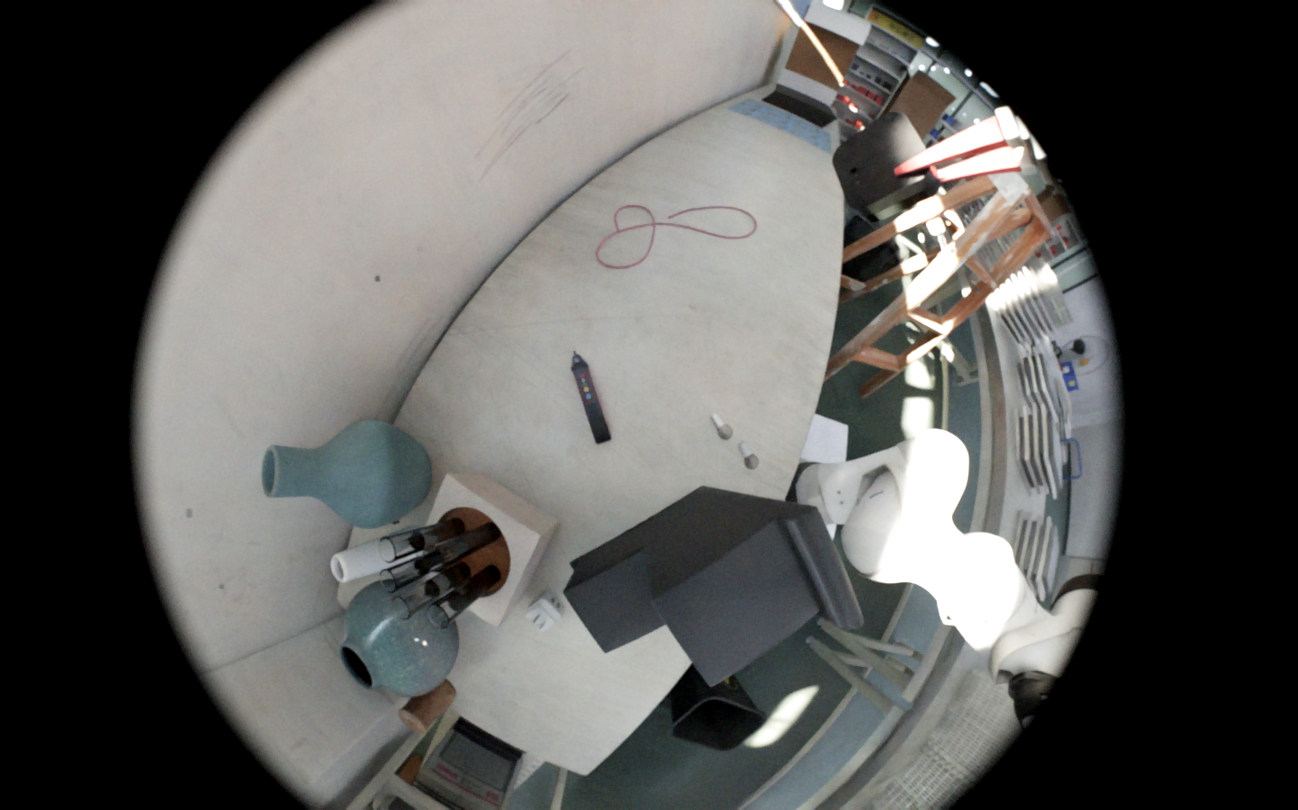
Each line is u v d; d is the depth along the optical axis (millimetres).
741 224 435
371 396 326
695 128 544
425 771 270
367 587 217
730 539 145
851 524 212
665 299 393
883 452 259
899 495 177
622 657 296
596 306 390
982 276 296
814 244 434
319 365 213
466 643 293
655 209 438
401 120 117
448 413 359
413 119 128
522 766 499
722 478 344
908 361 778
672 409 361
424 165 192
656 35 215
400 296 295
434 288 349
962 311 456
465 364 373
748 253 418
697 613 123
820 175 515
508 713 267
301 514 231
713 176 473
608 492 340
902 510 166
